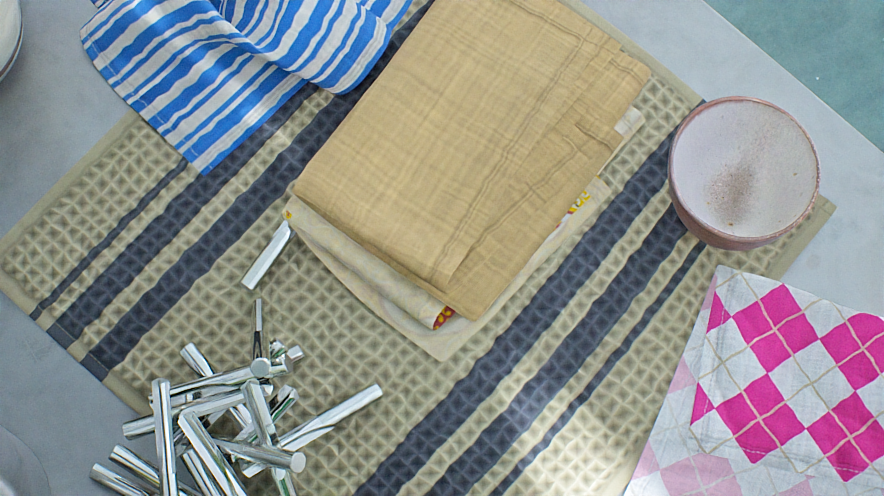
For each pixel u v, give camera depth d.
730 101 0.760
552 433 0.758
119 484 0.743
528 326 0.779
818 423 0.758
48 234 0.799
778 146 0.776
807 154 0.755
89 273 0.791
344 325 0.780
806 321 0.775
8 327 0.784
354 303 0.784
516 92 0.809
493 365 0.772
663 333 0.777
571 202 0.794
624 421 0.760
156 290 0.787
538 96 0.809
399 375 0.770
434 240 0.775
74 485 0.753
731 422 0.760
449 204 0.785
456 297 0.770
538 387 0.767
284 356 0.721
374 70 0.832
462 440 0.758
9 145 0.821
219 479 0.729
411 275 0.775
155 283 0.788
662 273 0.789
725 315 0.775
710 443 0.756
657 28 0.844
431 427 0.760
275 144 0.816
